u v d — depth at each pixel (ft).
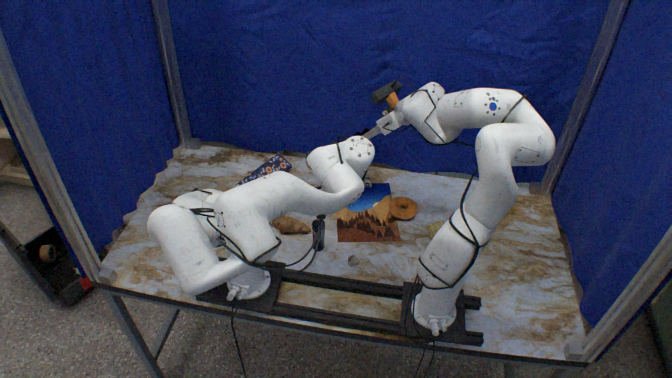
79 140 3.913
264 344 6.478
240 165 5.653
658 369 6.086
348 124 5.430
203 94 5.552
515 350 3.751
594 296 3.849
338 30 4.694
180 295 4.113
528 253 4.636
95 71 3.954
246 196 2.513
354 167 3.214
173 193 5.210
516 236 4.827
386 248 4.656
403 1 4.357
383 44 4.688
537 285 4.307
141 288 4.149
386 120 4.184
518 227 4.936
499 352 3.738
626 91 3.787
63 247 7.697
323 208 2.873
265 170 5.340
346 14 4.553
